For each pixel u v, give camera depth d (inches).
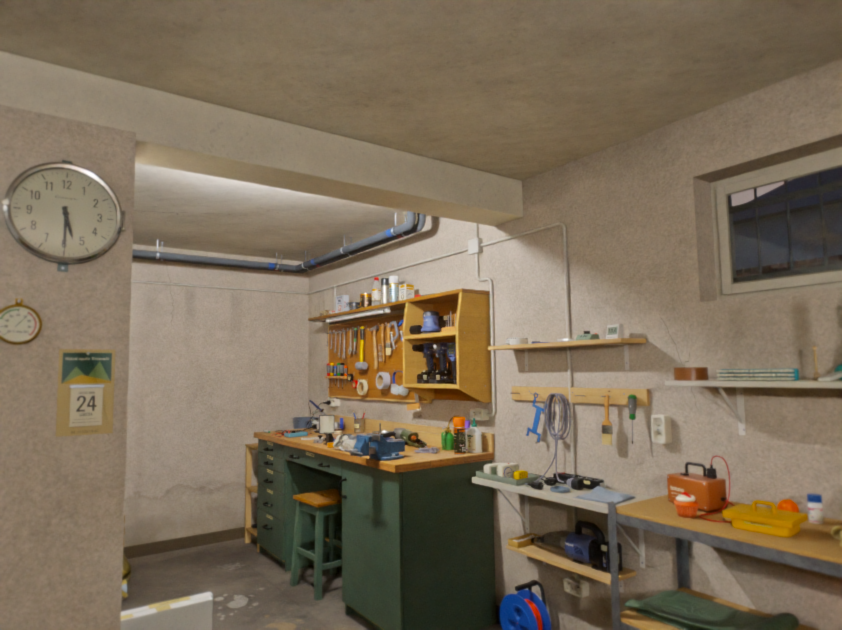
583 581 103.43
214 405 184.32
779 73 77.94
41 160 68.74
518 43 69.85
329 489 152.86
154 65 73.63
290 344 200.89
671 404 91.42
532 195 118.11
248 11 62.90
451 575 115.27
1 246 65.79
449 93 82.22
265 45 69.49
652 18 65.23
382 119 90.41
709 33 68.33
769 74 78.17
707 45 70.88
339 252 166.53
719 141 86.84
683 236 90.93
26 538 64.92
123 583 140.86
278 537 157.17
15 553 64.24
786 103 79.42
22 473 65.20
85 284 70.34
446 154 105.48
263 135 88.17
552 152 105.26
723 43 70.49
